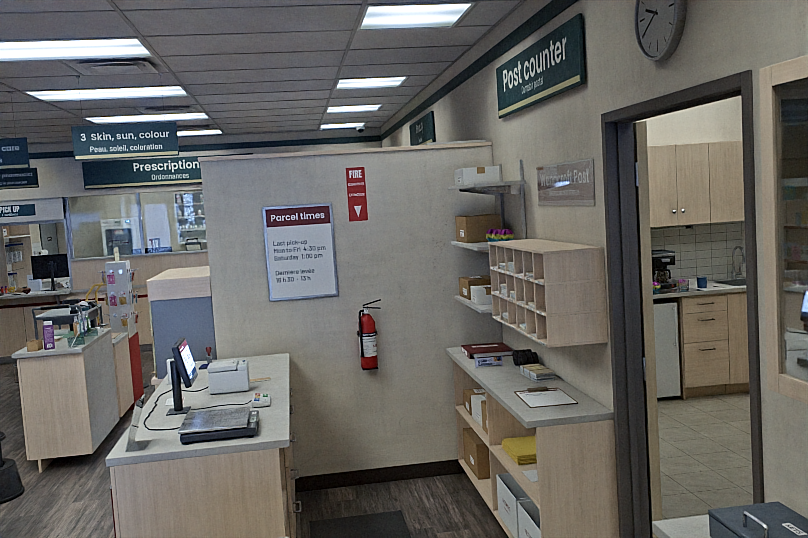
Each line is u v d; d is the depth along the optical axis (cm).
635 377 343.6
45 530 484.1
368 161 509.4
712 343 677.5
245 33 466.0
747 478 494.4
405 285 518.9
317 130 1091.8
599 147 343.6
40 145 1044.0
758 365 236.6
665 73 280.5
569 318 346.8
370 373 519.9
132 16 412.9
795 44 209.8
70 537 470.7
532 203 443.7
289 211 503.2
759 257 232.6
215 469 315.4
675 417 630.6
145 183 1063.5
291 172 502.9
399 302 519.1
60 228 1506.2
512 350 483.2
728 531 202.7
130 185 1060.9
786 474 228.1
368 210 511.7
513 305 408.2
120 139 577.1
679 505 459.4
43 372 591.0
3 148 622.8
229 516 317.6
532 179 440.4
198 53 518.5
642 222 338.6
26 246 1252.2
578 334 347.9
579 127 365.0
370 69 622.8
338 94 753.7
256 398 375.2
